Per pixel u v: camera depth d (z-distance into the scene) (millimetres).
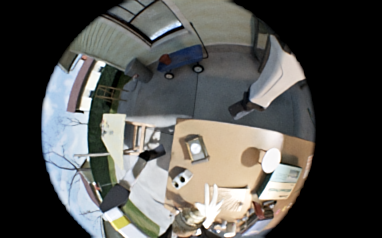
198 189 362
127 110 2306
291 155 109
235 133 304
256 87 124
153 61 1525
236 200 242
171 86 1439
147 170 1640
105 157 3663
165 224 1313
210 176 341
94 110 2853
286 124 430
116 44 741
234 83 882
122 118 830
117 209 111
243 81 806
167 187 464
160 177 1437
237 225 170
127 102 2383
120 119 866
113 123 1039
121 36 580
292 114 339
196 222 57
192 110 1201
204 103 1112
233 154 300
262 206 136
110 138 1114
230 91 919
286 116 427
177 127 454
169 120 1401
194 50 961
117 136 897
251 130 265
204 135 377
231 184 281
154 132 1567
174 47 1081
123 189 179
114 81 3490
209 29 534
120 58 1228
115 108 3146
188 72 1272
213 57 1028
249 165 252
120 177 2648
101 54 822
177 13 309
